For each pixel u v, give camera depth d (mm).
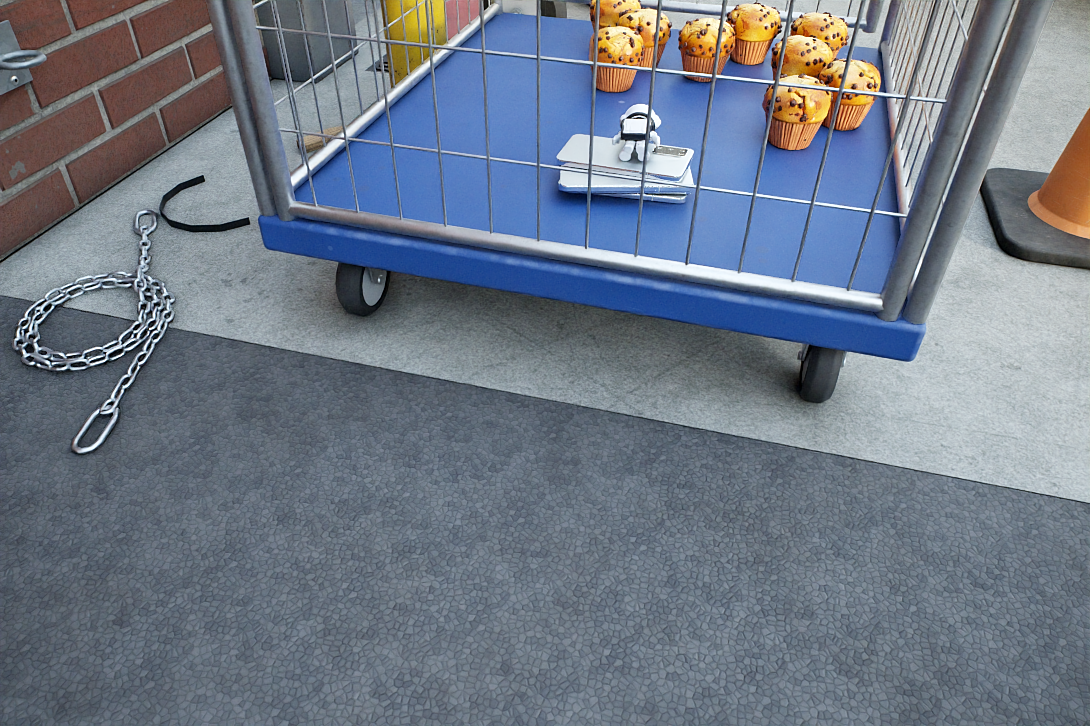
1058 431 859
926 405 889
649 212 875
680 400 893
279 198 837
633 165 883
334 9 1642
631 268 768
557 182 928
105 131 1242
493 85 1164
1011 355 959
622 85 1136
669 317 788
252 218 1202
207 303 1031
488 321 1005
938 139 616
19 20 1066
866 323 729
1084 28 1946
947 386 914
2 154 1076
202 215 1208
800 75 990
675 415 874
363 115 1028
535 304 1034
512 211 874
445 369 932
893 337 730
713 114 1086
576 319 1010
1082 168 1112
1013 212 1187
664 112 1091
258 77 755
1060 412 882
